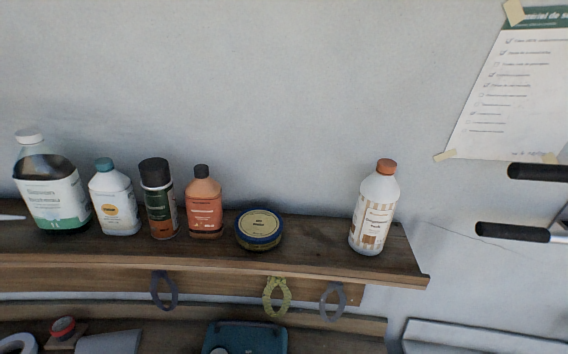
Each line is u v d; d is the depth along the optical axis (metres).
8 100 0.775
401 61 0.681
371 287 1.078
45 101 0.771
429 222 0.914
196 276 1.064
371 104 0.733
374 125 0.760
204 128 0.785
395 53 0.673
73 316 1.186
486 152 0.786
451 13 0.635
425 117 0.745
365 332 1.176
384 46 0.667
